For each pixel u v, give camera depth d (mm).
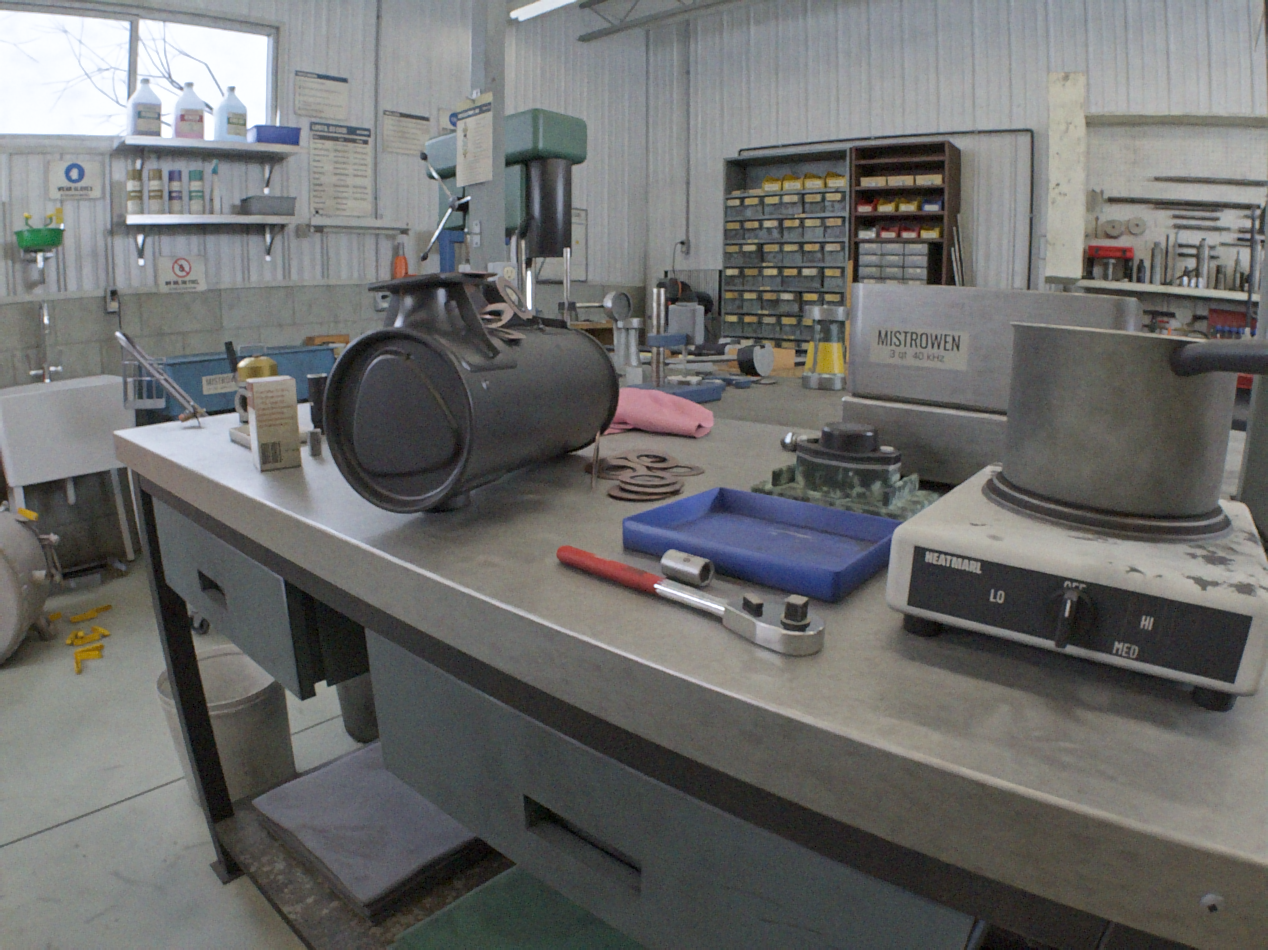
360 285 3914
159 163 2950
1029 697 316
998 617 346
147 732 1753
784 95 4662
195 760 1210
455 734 553
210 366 2821
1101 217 3528
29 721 1726
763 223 4641
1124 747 269
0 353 2576
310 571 613
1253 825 208
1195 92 3050
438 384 560
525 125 1734
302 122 3448
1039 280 3873
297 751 1739
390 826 1222
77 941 1049
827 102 4478
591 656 393
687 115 5169
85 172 2694
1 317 2552
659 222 5559
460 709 540
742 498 612
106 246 2848
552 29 4569
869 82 4260
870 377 718
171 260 3092
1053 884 245
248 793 1472
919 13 3933
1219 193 3078
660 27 5165
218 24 2994
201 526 875
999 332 624
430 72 3954
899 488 603
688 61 5080
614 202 5337
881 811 293
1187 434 334
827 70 4421
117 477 2937
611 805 447
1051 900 266
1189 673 286
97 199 2772
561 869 499
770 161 4721
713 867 400
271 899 1086
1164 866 215
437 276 559
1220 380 329
